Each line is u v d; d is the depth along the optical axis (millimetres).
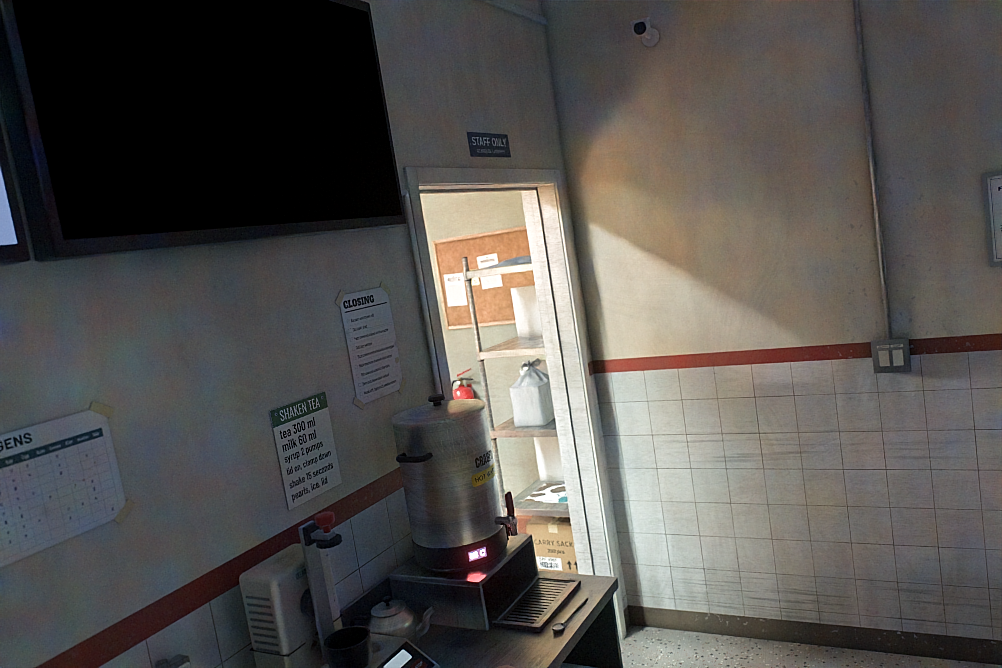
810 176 2946
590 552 3500
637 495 3508
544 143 3238
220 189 1655
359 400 2085
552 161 3293
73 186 1371
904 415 2936
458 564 1992
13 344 1324
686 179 3164
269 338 1829
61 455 1375
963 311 2787
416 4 2485
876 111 2807
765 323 3116
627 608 3622
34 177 1325
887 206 2843
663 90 3146
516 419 3782
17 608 1296
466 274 3703
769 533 3255
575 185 3392
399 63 2377
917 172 2780
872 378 2966
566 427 3442
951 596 2968
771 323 3105
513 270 3583
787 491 3190
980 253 2733
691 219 3183
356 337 2095
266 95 1794
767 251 3065
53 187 1340
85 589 1398
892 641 3098
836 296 2976
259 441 1777
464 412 1990
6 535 1286
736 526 3317
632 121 3227
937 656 3029
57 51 1365
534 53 3224
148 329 1552
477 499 2000
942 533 2945
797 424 3126
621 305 3388
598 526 3466
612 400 3485
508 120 2973
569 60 3308
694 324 3252
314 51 1949
